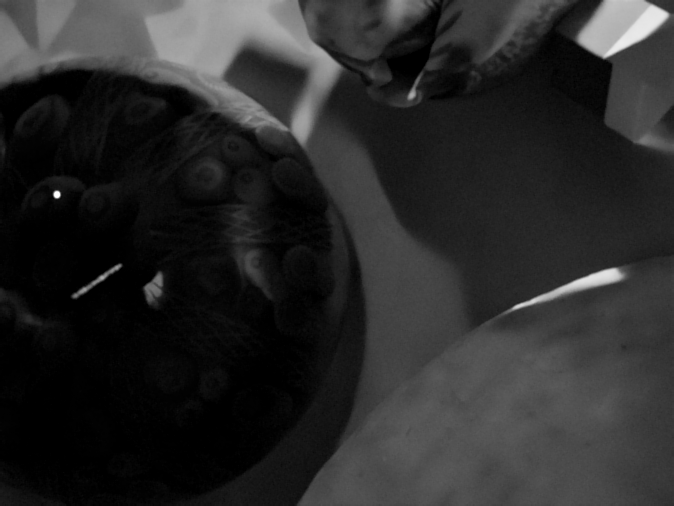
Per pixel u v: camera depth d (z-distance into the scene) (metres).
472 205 0.186
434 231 0.188
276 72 0.209
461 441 0.139
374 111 0.199
